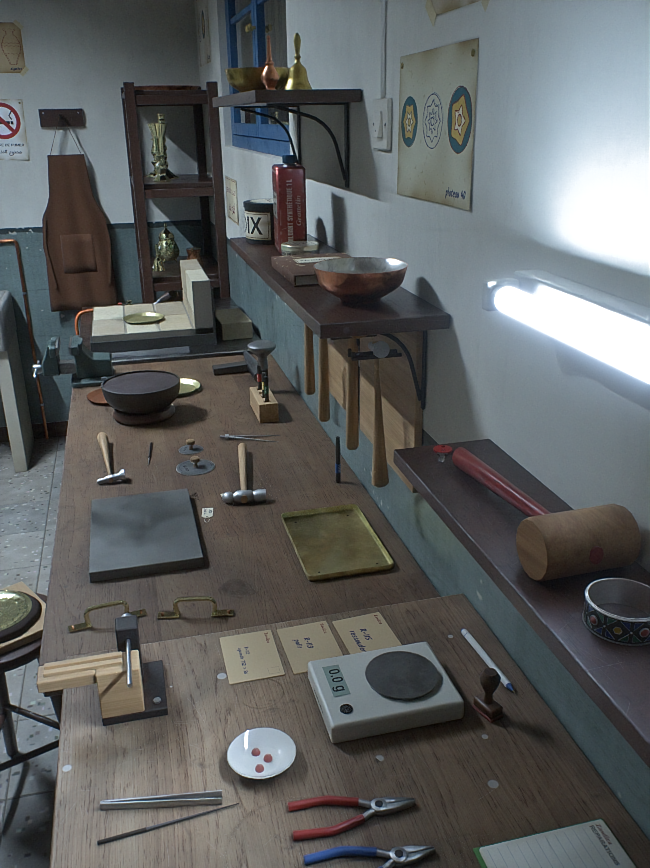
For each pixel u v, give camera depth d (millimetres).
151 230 4129
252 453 1942
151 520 1584
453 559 1289
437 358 1265
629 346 666
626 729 597
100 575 1413
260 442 2006
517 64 926
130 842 834
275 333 2638
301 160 2021
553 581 769
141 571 1430
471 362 1140
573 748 947
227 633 1168
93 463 1900
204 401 2301
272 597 1361
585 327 726
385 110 1351
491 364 1077
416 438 1367
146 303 3521
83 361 2451
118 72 3832
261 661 1105
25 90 3765
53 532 3387
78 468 1874
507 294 866
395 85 1318
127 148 3905
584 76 800
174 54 3863
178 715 1010
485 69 1004
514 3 918
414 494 1443
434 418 1306
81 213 3969
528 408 989
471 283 1112
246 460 1859
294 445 1984
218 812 868
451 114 1114
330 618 1199
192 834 842
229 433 2066
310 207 1981
